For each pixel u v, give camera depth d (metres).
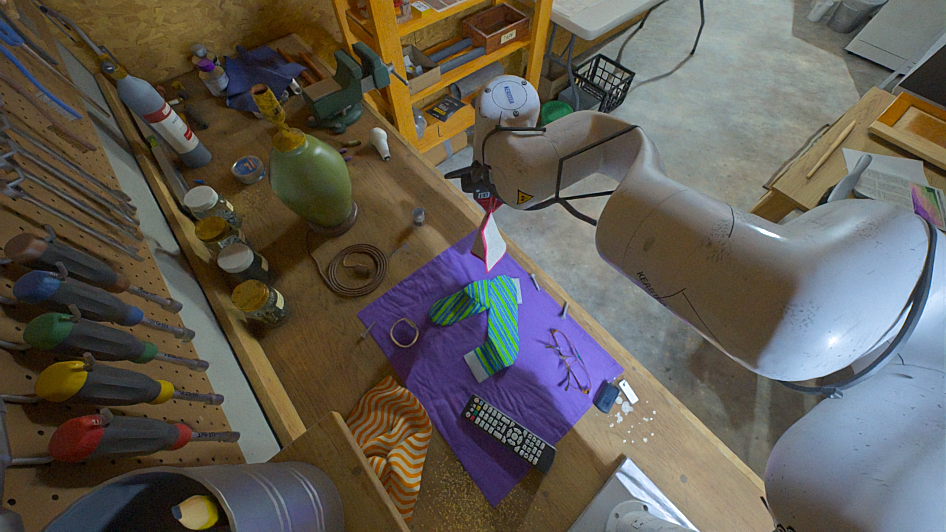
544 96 2.489
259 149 1.087
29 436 0.246
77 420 0.245
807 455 0.199
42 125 0.556
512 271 0.886
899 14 2.545
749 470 0.681
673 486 0.668
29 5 0.914
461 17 1.885
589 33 1.708
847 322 0.175
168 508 0.216
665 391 0.751
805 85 2.675
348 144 1.086
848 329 0.175
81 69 1.060
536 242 1.986
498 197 0.433
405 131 1.682
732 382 1.624
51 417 0.268
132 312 0.372
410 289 0.861
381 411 0.727
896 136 1.334
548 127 0.384
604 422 0.721
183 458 0.361
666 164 2.277
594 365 0.775
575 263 1.922
